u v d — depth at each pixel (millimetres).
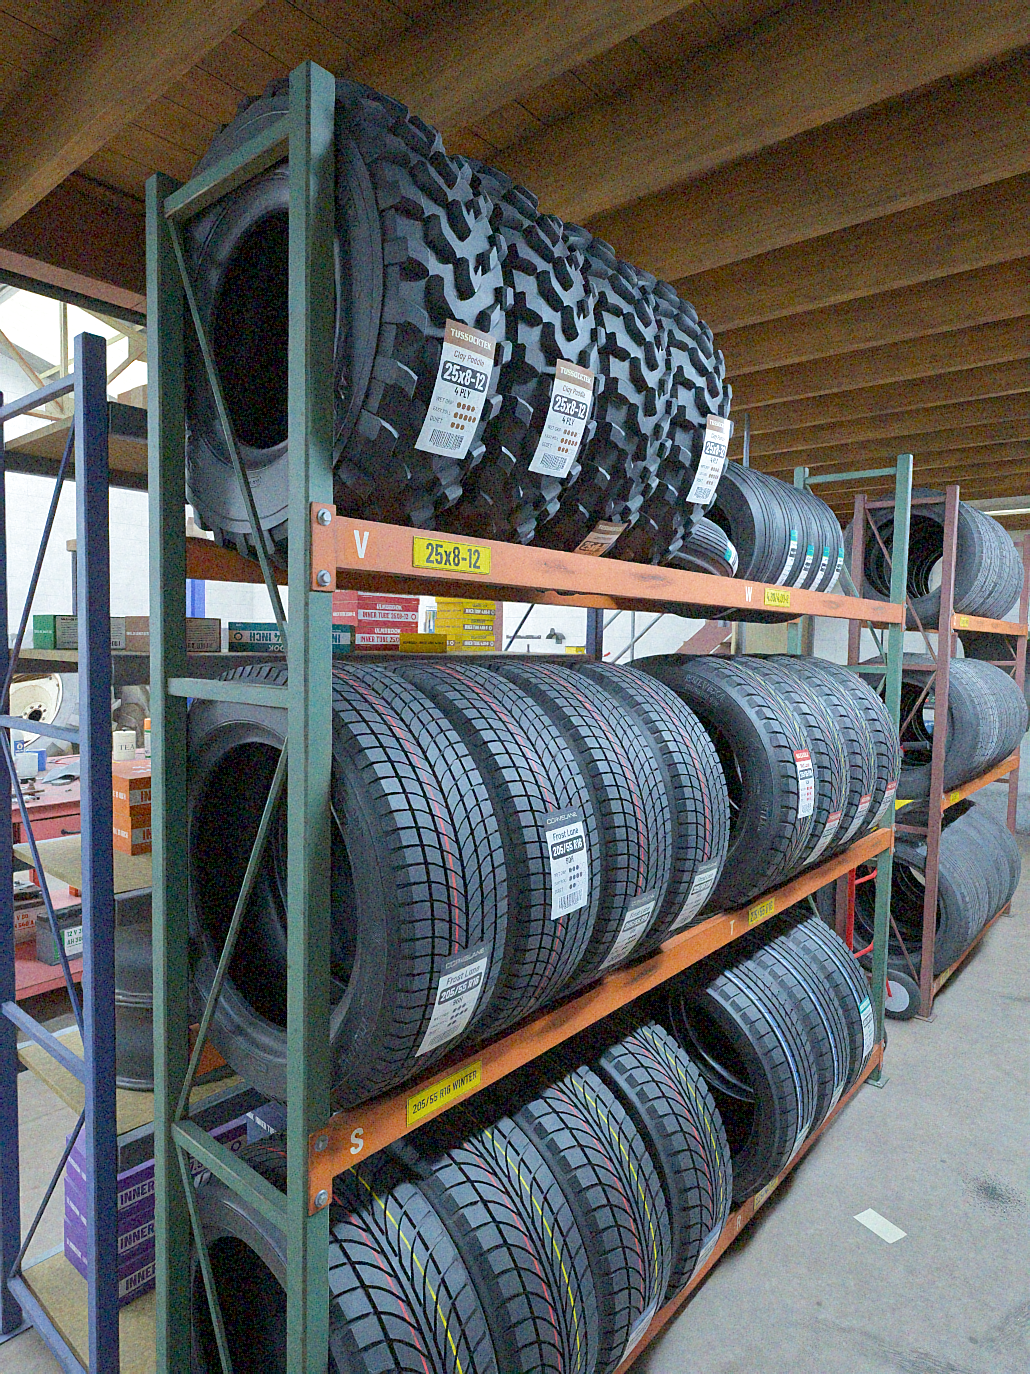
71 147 1612
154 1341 1614
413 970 952
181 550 1191
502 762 1139
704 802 1485
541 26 1343
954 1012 3414
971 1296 1918
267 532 1090
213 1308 1181
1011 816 4632
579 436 1164
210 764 1221
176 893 1216
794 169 1886
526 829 1116
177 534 1185
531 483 1172
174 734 1199
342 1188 1191
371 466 988
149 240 1156
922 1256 2041
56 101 1628
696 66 1601
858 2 1403
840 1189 2287
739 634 3172
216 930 1382
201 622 1649
